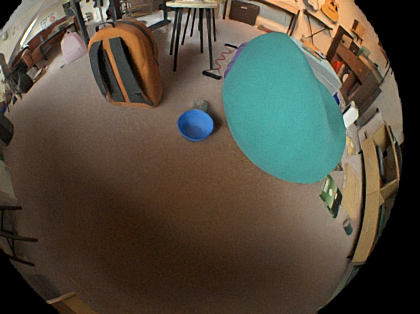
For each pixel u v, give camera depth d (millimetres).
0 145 454
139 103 636
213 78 818
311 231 372
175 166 548
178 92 746
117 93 579
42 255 215
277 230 408
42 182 449
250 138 407
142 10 2243
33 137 585
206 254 382
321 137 253
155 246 392
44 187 439
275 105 298
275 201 472
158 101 662
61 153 547
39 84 967
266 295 233
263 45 310
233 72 450
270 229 415
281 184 507
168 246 396
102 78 461
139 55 405
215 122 654
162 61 912
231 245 396
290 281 246
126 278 302
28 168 468
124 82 515
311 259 284
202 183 517
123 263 339
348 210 344
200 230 430
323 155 272
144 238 405
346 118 636
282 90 274
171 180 520
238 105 416
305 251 323
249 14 1567
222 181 521
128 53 389
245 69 368
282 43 264
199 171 540
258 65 319
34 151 533
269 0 1048
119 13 446
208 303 251
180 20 569
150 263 354
